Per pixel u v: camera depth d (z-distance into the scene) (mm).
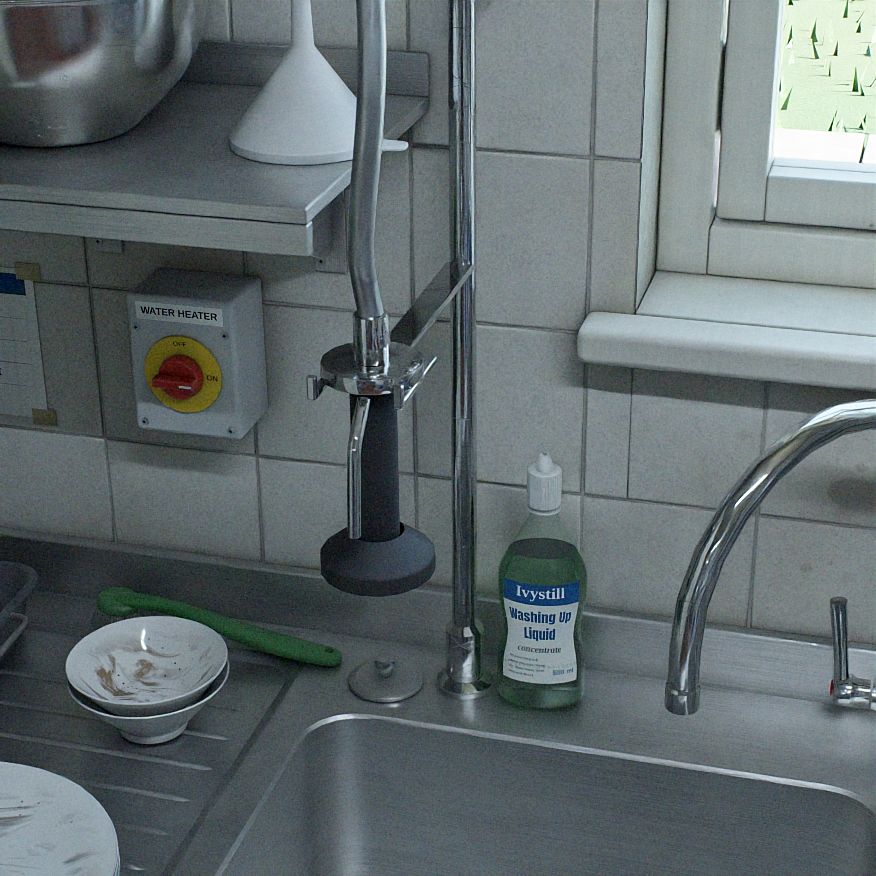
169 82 1322
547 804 1554
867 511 1505
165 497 1696
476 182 1409
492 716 1567
